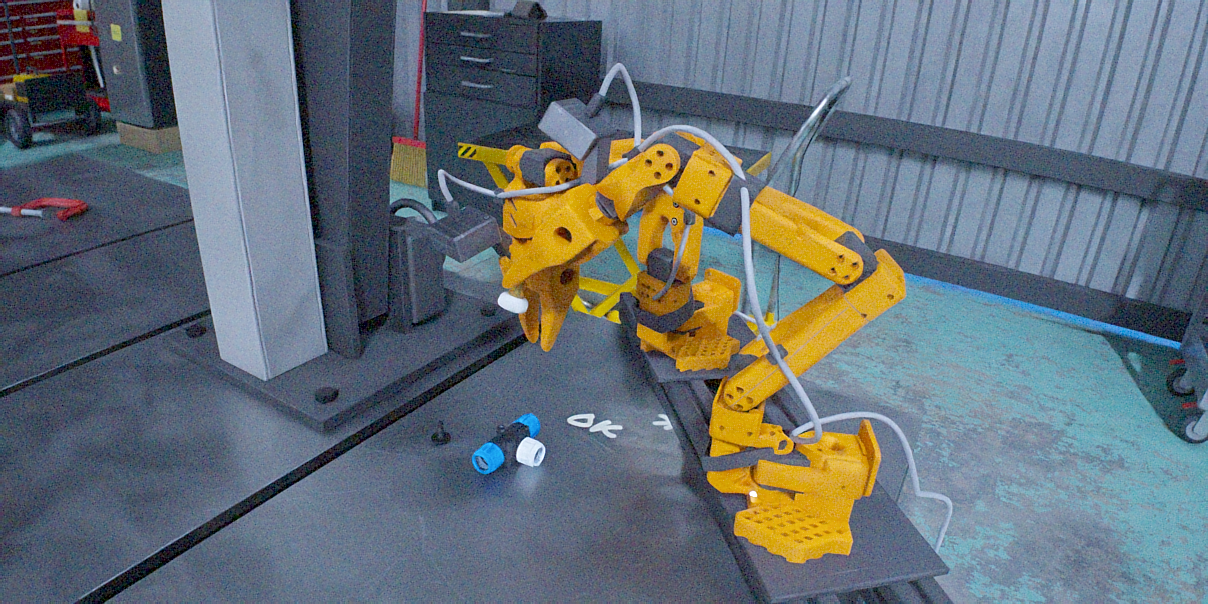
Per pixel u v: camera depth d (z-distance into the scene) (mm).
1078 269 2546
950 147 2571
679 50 3033
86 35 4285
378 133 735
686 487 662
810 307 497
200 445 666
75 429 668
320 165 738
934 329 2472
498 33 2778
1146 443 1876
